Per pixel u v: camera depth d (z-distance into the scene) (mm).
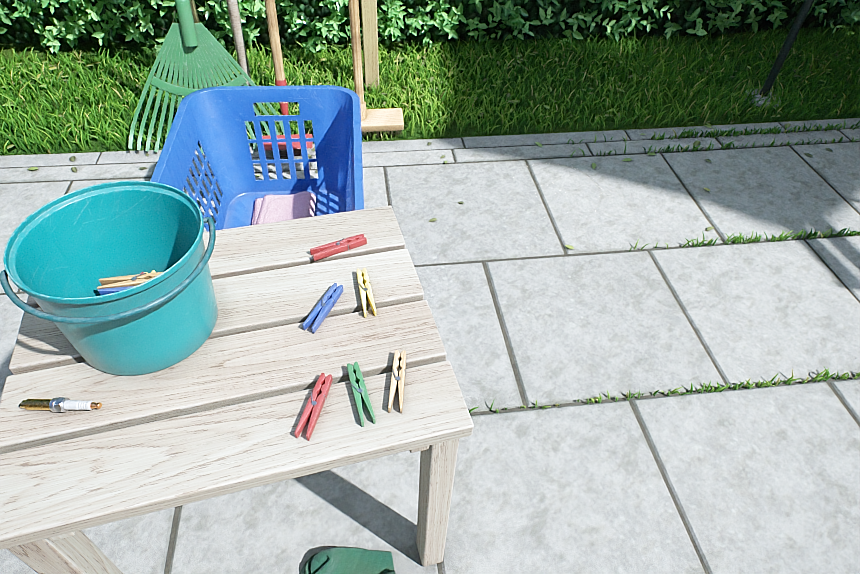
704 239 1414
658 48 2143
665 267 1357
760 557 909
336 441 555
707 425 1068
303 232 764
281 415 573
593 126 1767
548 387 1113
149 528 909
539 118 1773
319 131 1412
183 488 519
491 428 1049
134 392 587
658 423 1067
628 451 1026
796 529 942
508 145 1700
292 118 1386
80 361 622
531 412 1075
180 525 913
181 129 1227
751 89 1959
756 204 1536
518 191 1545
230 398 587
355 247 745
